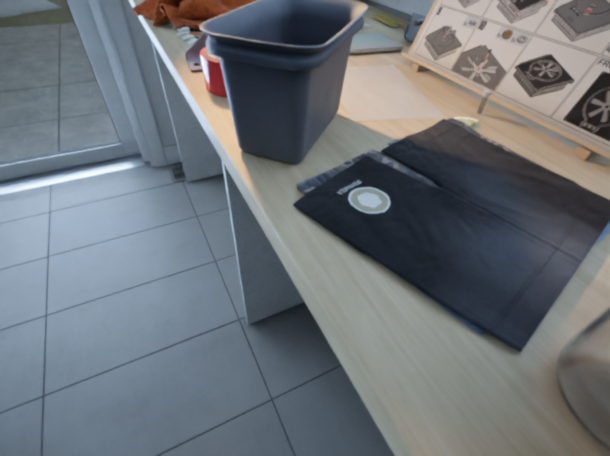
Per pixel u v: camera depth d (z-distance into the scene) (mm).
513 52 528
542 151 460
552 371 240
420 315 268
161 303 1252
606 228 349
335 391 1053
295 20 461
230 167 429
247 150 418
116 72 1561
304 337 1179
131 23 1415
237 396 1031
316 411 1010
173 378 1061
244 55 317
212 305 1255
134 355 1109
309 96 352
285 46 294
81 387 1031
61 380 1043
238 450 931
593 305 282
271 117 370
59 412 980
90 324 1181
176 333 1170
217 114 498
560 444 207
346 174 390
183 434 953
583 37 457
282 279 1114
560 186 390
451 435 208
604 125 439
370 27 868
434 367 238
